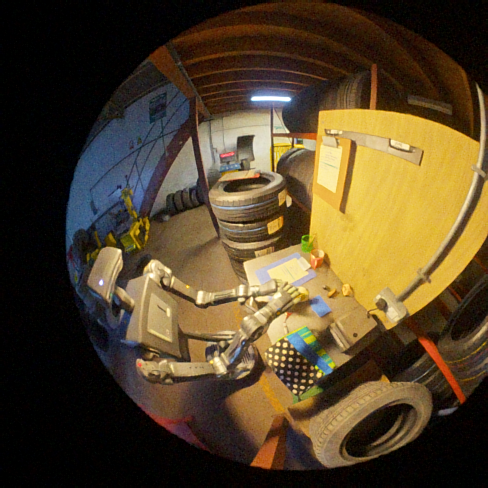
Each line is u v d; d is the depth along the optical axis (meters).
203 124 2.528
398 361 0.857
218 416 0.396
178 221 2.849
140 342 0.140
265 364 1.024
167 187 2.957
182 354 0.395
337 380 0.784
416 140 0.244
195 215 3.045
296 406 0.426
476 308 0.339
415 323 0.565
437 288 0.287
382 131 0.328
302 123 0.957
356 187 0.529
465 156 0.130
